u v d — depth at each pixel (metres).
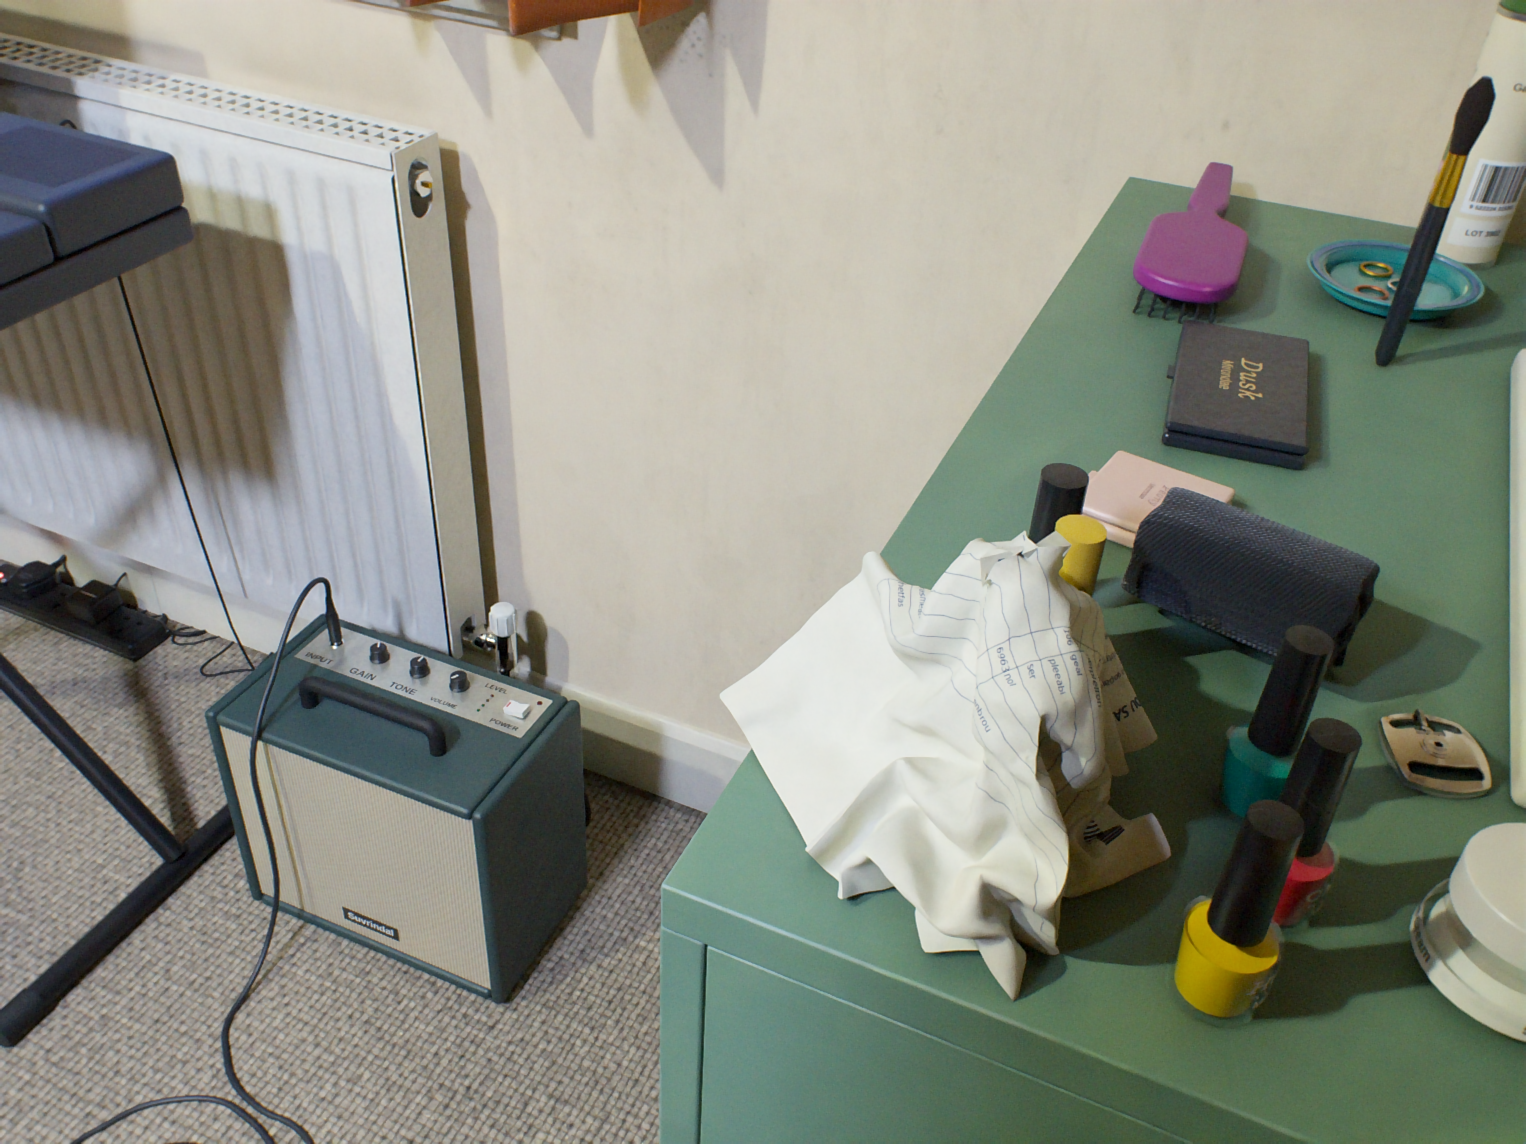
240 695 1.354
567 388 1.397
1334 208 1.005
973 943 0.437
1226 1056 0.413
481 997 1.423
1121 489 0.641
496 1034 1.388
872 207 1.153
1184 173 1.035
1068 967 0.436
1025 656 0.412
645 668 1.574
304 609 1.609
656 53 1.159
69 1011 1.391
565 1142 1.299
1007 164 1.086
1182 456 0.696
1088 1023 0.419
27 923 1.475
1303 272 0.891
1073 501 0.546
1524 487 0.654
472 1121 1.312
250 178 1.285
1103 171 1.058
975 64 1.055
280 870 1.447
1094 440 0.705
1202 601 0.544
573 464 1.450
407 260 1.265
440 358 1.358
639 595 1.514
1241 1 0.959
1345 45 0.948
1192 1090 0.403
